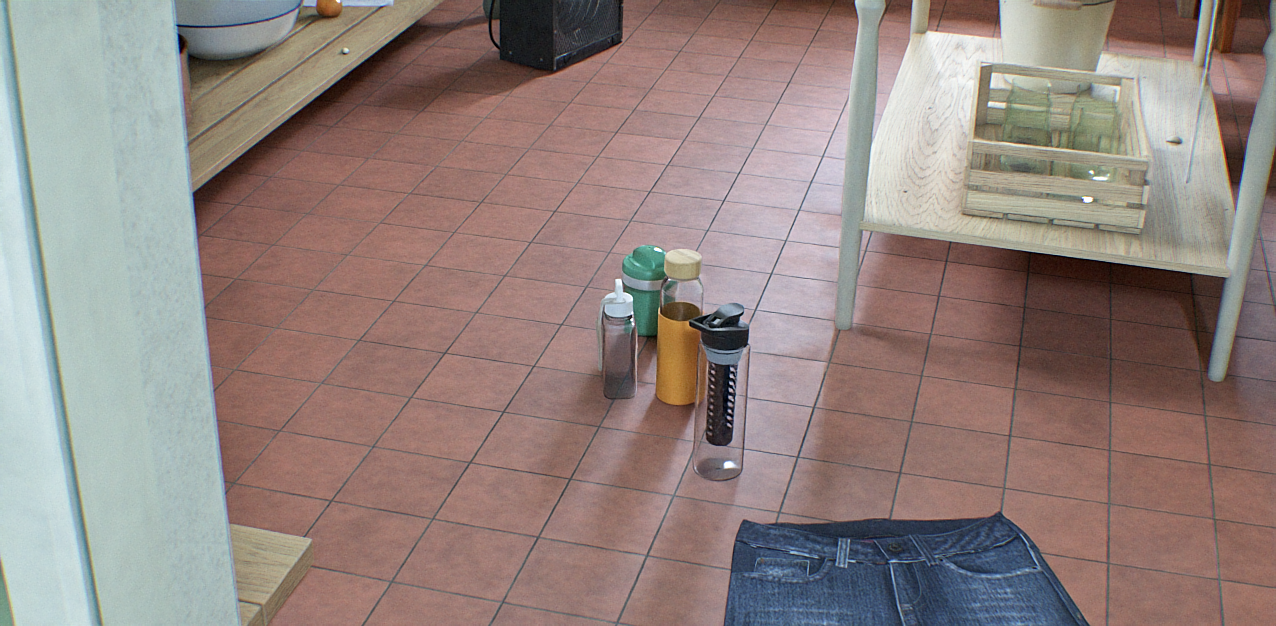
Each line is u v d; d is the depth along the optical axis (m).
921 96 3.219
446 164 3.371
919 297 2.874
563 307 2.805
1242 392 2.596
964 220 2.677
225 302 2.791
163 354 1.264
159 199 1.225
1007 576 2.123
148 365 1.243
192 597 1.365
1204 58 3.457
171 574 1.323
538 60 3.904
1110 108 2.994
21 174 1.049
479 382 2.567
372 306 2.791
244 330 2.701
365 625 2.016
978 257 3.031
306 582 2.091
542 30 3.865
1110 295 2.903
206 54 3.360
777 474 2.351
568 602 2.071
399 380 2.566
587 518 2.240
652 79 3.879
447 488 2.297
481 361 2.628
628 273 2.660
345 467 2.337
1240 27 4.458
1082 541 2.215
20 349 1.102
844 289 2.720
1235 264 2.529
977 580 2.117
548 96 3.755
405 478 2.317
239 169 3.326
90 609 1.208
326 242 3.018
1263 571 2.156
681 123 3.618
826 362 2.654
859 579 2.115
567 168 3.366
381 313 2.768
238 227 3.069
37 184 1.062
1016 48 3.252
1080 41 3.196
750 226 3.128
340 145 3.455
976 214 2.692
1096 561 2.173
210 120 3.095
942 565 2.146
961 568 2.137
